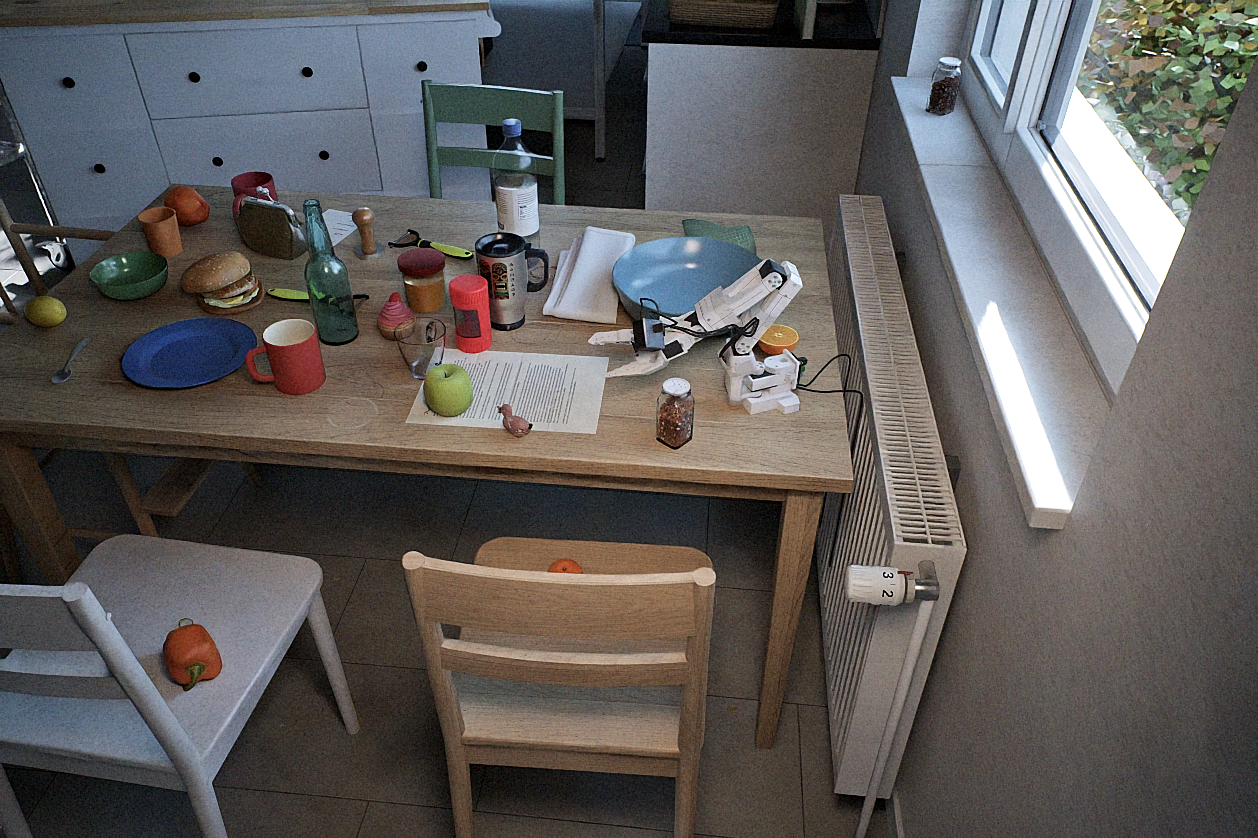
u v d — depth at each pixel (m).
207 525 2.375
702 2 2.560
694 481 1.430
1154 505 0.849
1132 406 0.904
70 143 2.753
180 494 2.074
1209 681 0.745
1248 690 0.695
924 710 1.590
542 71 4.340
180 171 2.853
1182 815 0.773
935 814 1.486
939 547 1.289
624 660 1.220
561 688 1.456
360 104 2.831
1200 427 0.782
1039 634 1.099
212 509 2.420
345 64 2.758
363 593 2.201
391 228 2.015
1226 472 0.740
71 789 1.824
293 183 2.936
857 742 1.568
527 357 1.639
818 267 1.890
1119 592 0.905
